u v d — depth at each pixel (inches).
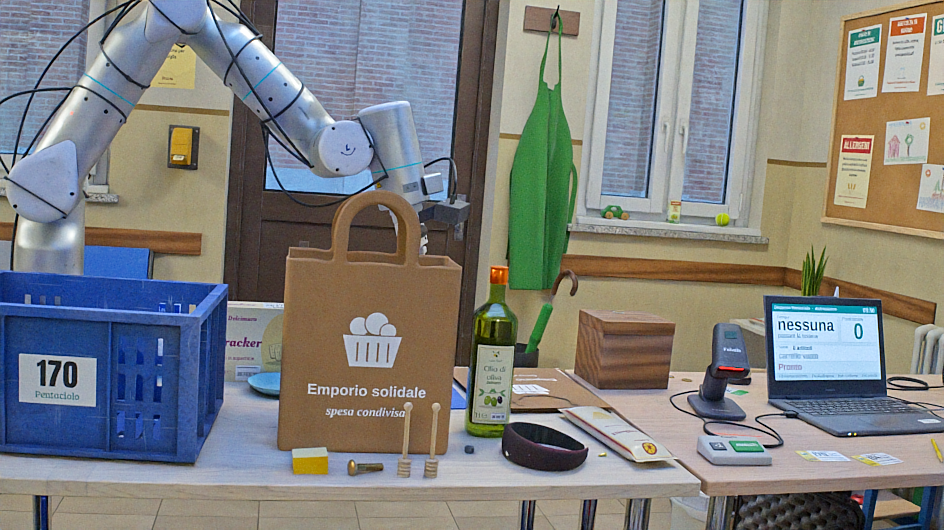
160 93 125.97
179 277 129.78
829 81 141.08
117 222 126.85
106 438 45.21
